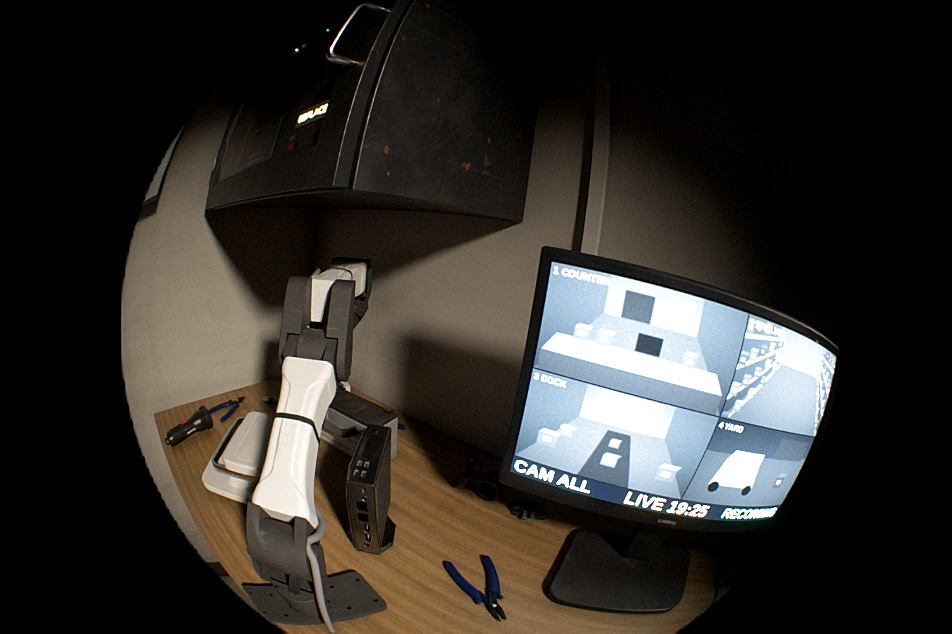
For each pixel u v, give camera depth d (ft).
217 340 2.198
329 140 0.875
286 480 0.907
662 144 1.464
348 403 1.990
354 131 0.868
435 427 2.489
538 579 1.251
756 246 1.295
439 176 1.252
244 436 1.504
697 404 1.009
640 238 1.641
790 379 0.804
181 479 1.106
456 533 1.522
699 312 0.969
